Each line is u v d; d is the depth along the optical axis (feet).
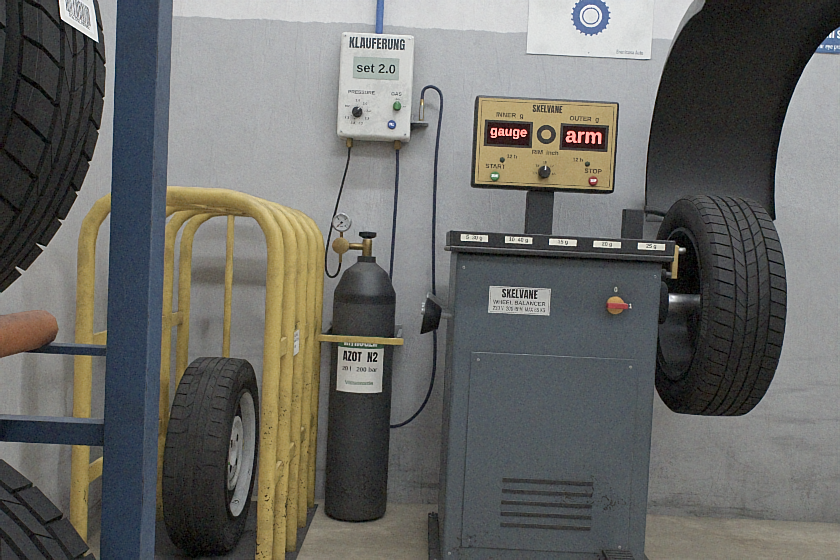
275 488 6.858
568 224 9.069
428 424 9.171
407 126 8.715
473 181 8.107
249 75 8.996
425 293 9.105
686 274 8.231
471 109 9.012
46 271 6.516
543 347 6.957
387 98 8.698
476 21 8.969
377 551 7.697
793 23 7.661
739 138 8.611
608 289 6.934
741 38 7.890
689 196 7.486
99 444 2.780
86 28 2.281
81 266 6.109
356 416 8.384
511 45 8.981
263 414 6.171
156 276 2.782
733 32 7.824
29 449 6.373
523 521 7.013
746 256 6.721
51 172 2.231
